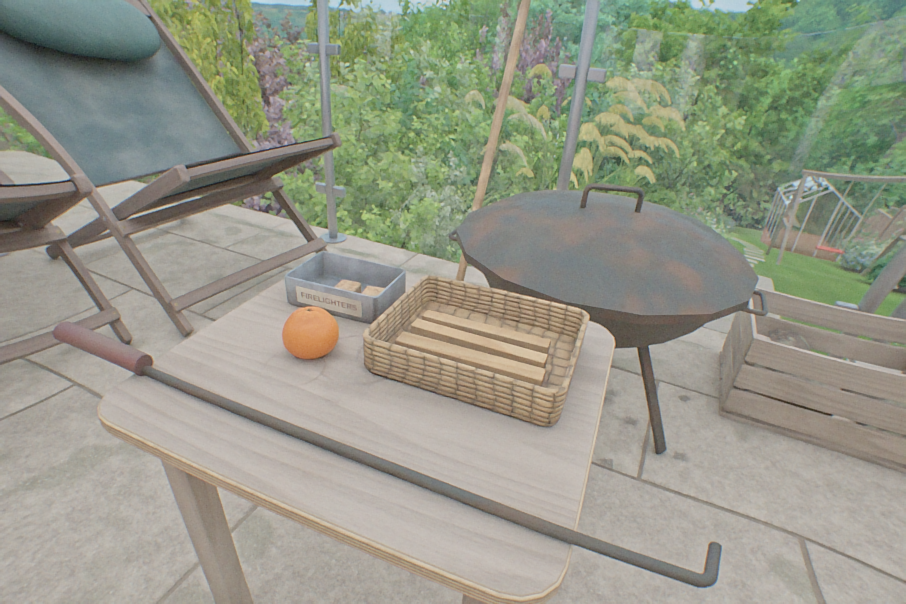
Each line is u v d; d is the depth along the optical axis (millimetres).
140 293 1453
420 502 381
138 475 885
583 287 793
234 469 396
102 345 489
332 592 731
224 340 549
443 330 556
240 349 537
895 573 835
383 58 4336
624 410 1143
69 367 1133
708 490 946
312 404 469
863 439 1020
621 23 14941
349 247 1844
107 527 790
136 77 1511
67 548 761
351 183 3411
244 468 397
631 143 8143
